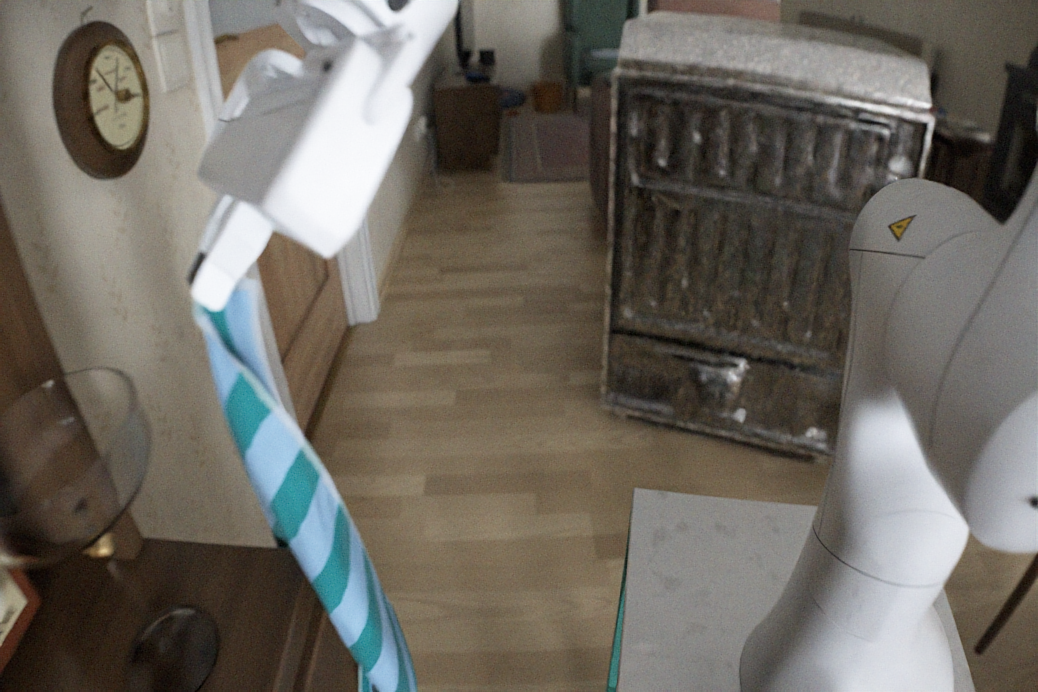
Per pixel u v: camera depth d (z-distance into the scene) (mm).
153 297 786
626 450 1558
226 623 321
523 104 5253
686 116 1187
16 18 460
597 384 1799
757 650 442
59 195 568
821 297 1244
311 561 321
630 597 536
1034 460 167
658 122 1219
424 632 1140
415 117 3158
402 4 240
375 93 197
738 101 1131
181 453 852
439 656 1095
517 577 1248
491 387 1808
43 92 523
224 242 242
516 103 5107
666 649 488
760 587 530
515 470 1517
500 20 5200
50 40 522
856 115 1044
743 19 1473
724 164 1210
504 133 4357
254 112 278
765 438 1469
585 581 1231
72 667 281
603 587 1215
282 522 310
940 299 232
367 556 394
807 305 1266
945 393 212
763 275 1288
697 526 600
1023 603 1008
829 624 347
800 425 1423
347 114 195
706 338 1417
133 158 692
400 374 1880
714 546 576
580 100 5346
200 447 914
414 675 423
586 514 1386
